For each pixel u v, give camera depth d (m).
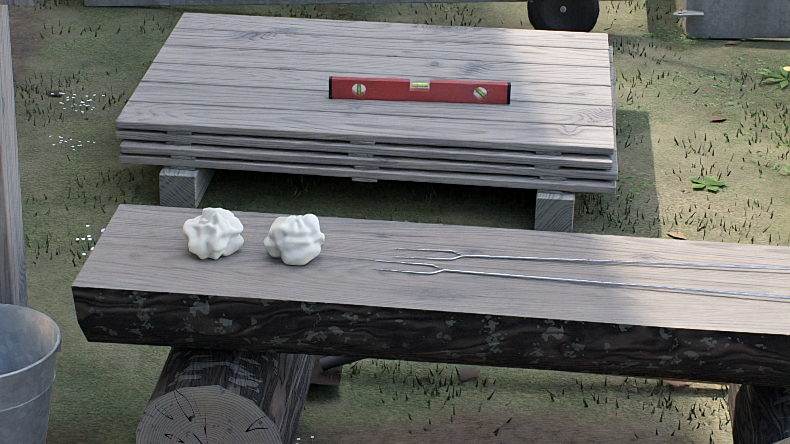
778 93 5.179
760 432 3.062
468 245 3.196
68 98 5.010
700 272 3.118
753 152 4.766
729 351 2.957
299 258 3.088
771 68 5.324
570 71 4.714
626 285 3.053
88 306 3.044
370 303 2.982
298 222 3.098
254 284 3.036
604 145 4.251
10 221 3.332
